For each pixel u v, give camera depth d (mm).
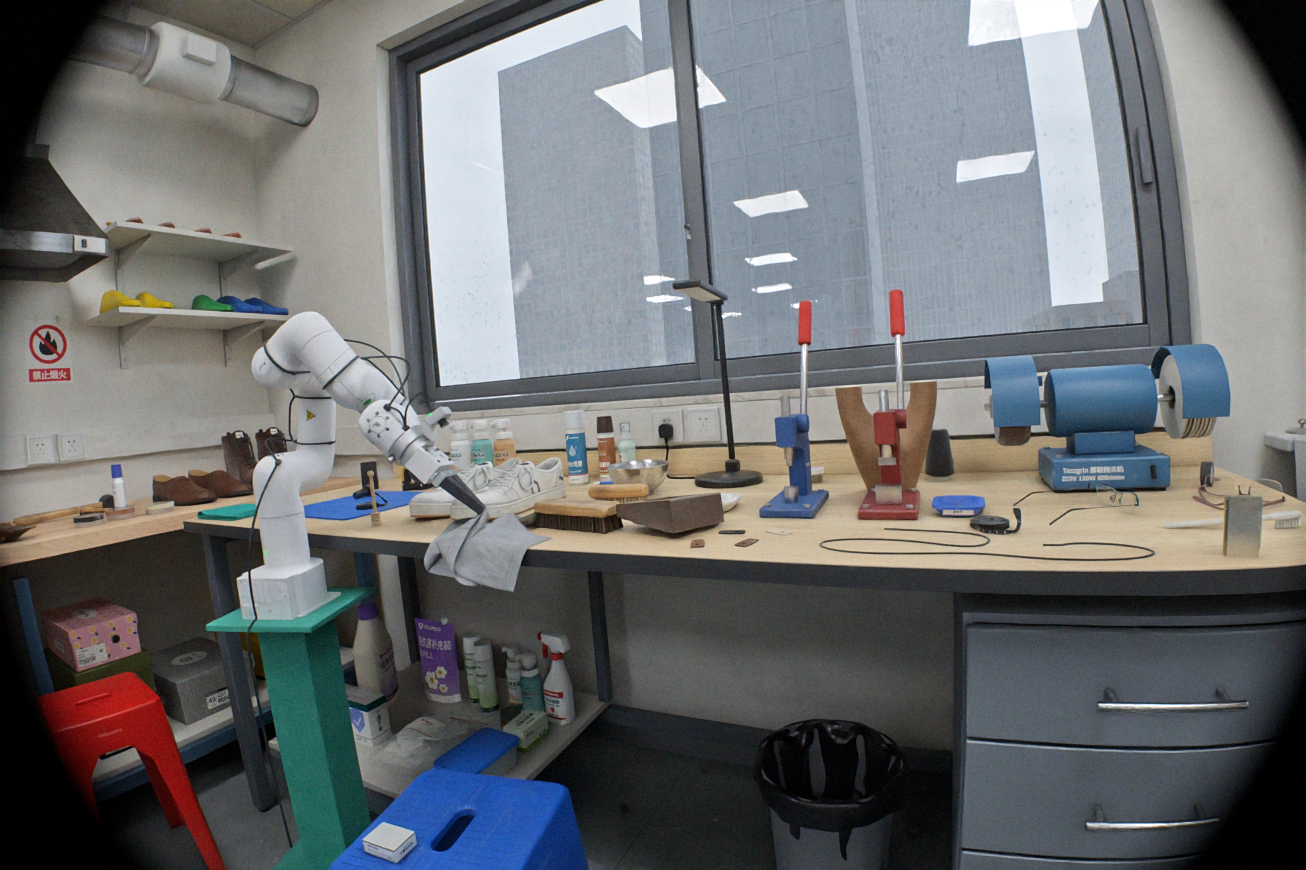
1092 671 645
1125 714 630
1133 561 620
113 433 1764
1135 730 626
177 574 1954
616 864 1244
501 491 1180
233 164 2193
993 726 694
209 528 1313
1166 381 984
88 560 1687
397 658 2112
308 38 2106
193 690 1555
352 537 1091
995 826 697
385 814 792
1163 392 1002
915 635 1377
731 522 990
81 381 1702
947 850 1181
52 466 1607
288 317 2115
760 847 1264
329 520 1270
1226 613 599
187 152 2022
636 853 1276
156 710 1119
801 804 994
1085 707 649
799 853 1037
